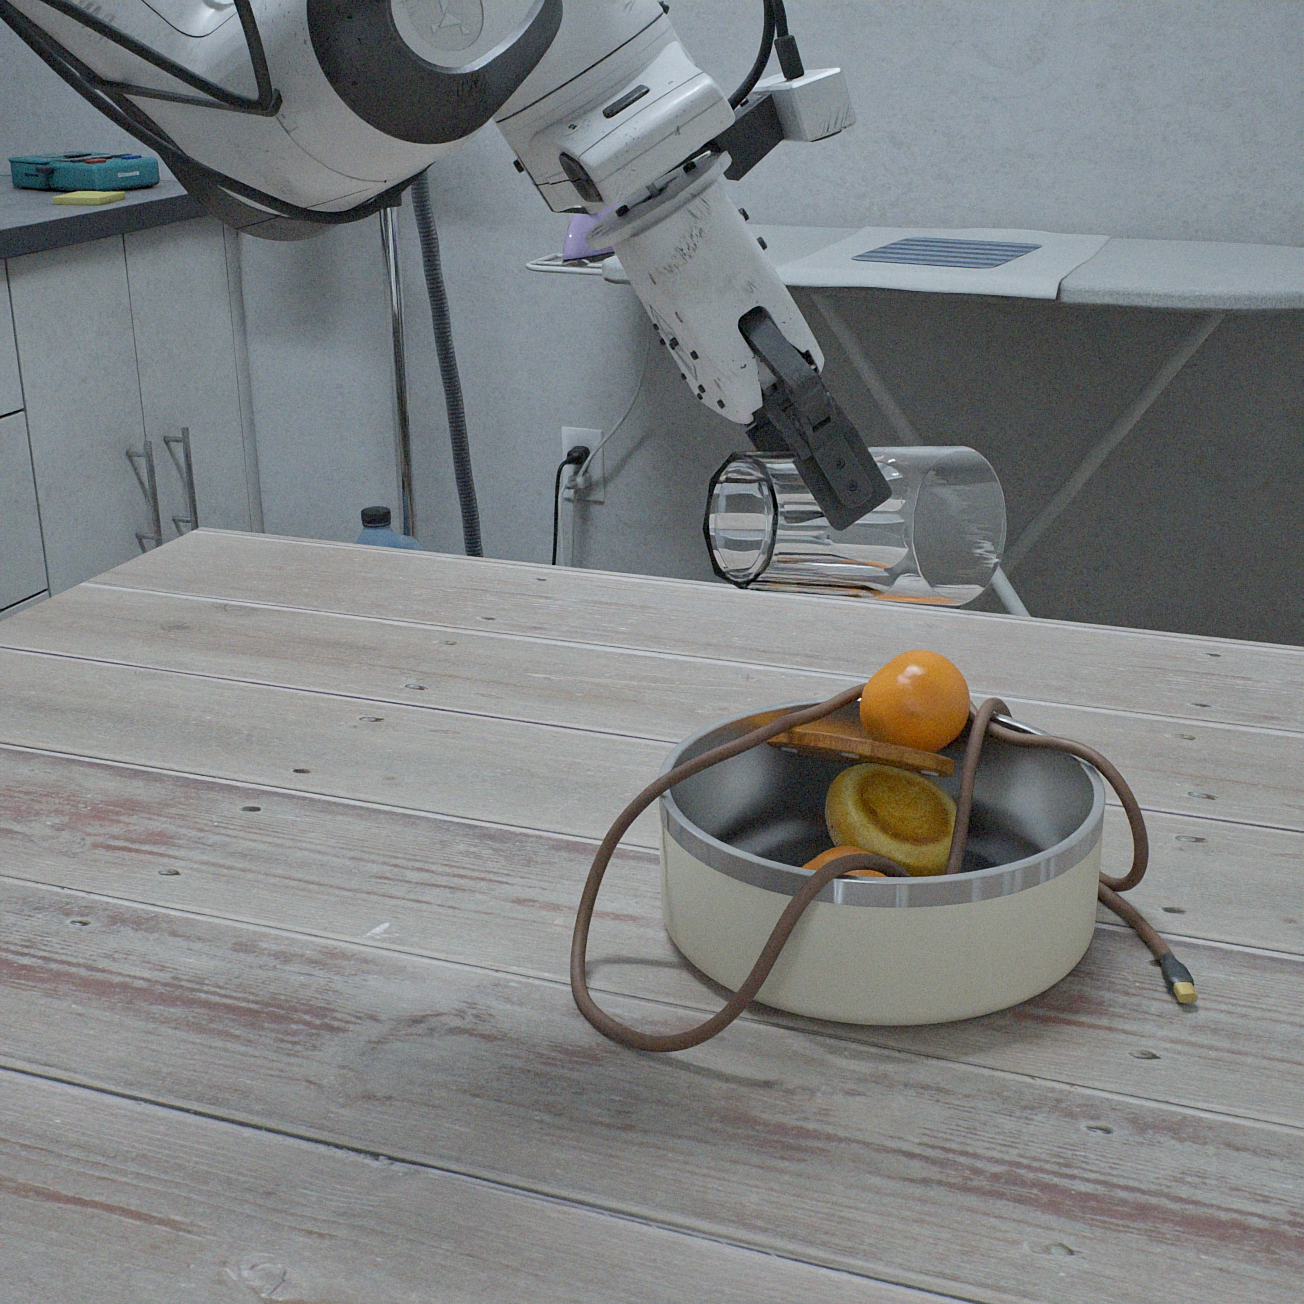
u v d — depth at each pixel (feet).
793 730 3.105
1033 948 2.789
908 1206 2.394
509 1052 2.747
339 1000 2.892
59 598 4.771
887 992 2.743
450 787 3.638
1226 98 7.696
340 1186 2.450
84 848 3.407
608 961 2.994
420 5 2.279
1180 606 8.461
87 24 2.236
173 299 9.234
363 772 3.712
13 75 9.881
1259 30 7.566
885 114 8.238
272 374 9.884
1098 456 7.731
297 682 4.185
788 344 2.593
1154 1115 2.575
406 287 9.414
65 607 4.703
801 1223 2.365
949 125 8.150
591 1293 2.246
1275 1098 2.609
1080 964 2.964
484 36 2.327
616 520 9.398
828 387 8.749
